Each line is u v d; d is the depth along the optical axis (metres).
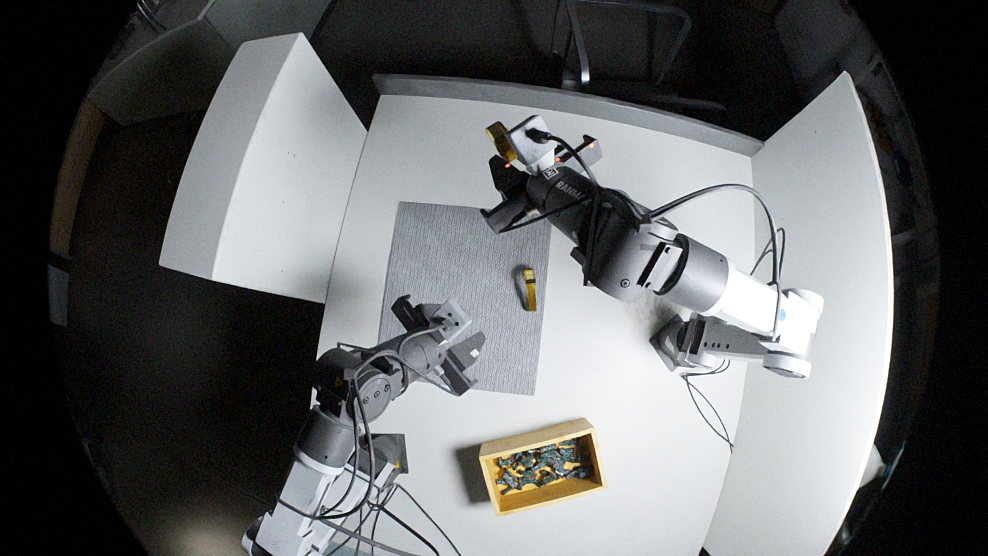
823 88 1.607
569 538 0.679
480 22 2.046
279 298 1.805
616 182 0.801
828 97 0.469
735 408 0.710
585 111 0.810
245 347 1.768
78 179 1.849
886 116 0.988
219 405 1.717
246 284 0.503
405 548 0.684
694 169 0.802
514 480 0.686
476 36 2.026
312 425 0.331
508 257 0.777
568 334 0.753
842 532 0.304
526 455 0.701
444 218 0.795
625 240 0.277
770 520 0.468
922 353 0.699
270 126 0.488
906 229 0.832
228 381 1.739
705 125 0.746
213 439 1.684
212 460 1.662
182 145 2.013
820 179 0.528
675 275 0.288
